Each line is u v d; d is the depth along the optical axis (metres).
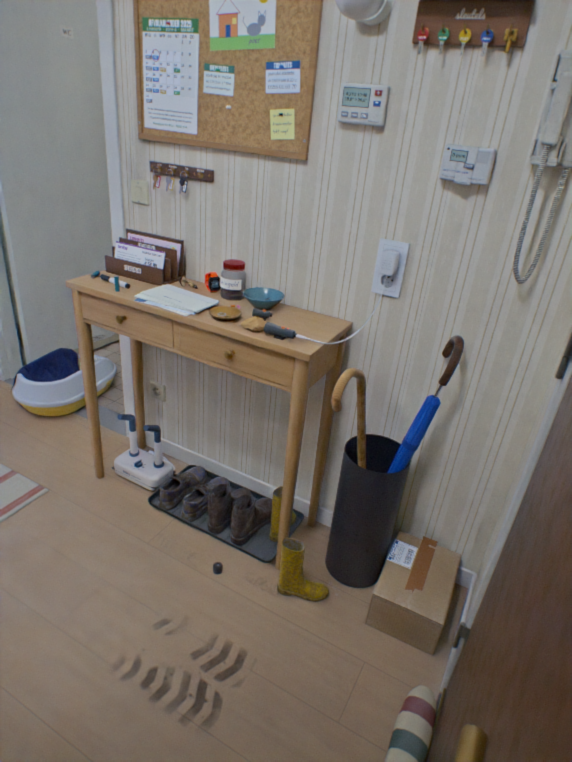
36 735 1.197
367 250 1.435
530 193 1.188
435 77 1.193
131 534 1.785
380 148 1.314
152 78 1.549
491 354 1.374
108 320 1.639
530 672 0.459
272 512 1.746
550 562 0.538
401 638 1.494
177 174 1.636
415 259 1.378
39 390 2.289
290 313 1.547
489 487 1.526
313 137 1.389
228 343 1.429
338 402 1.166
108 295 1.575
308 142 1.391
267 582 1.650
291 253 1.556
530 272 1.212
